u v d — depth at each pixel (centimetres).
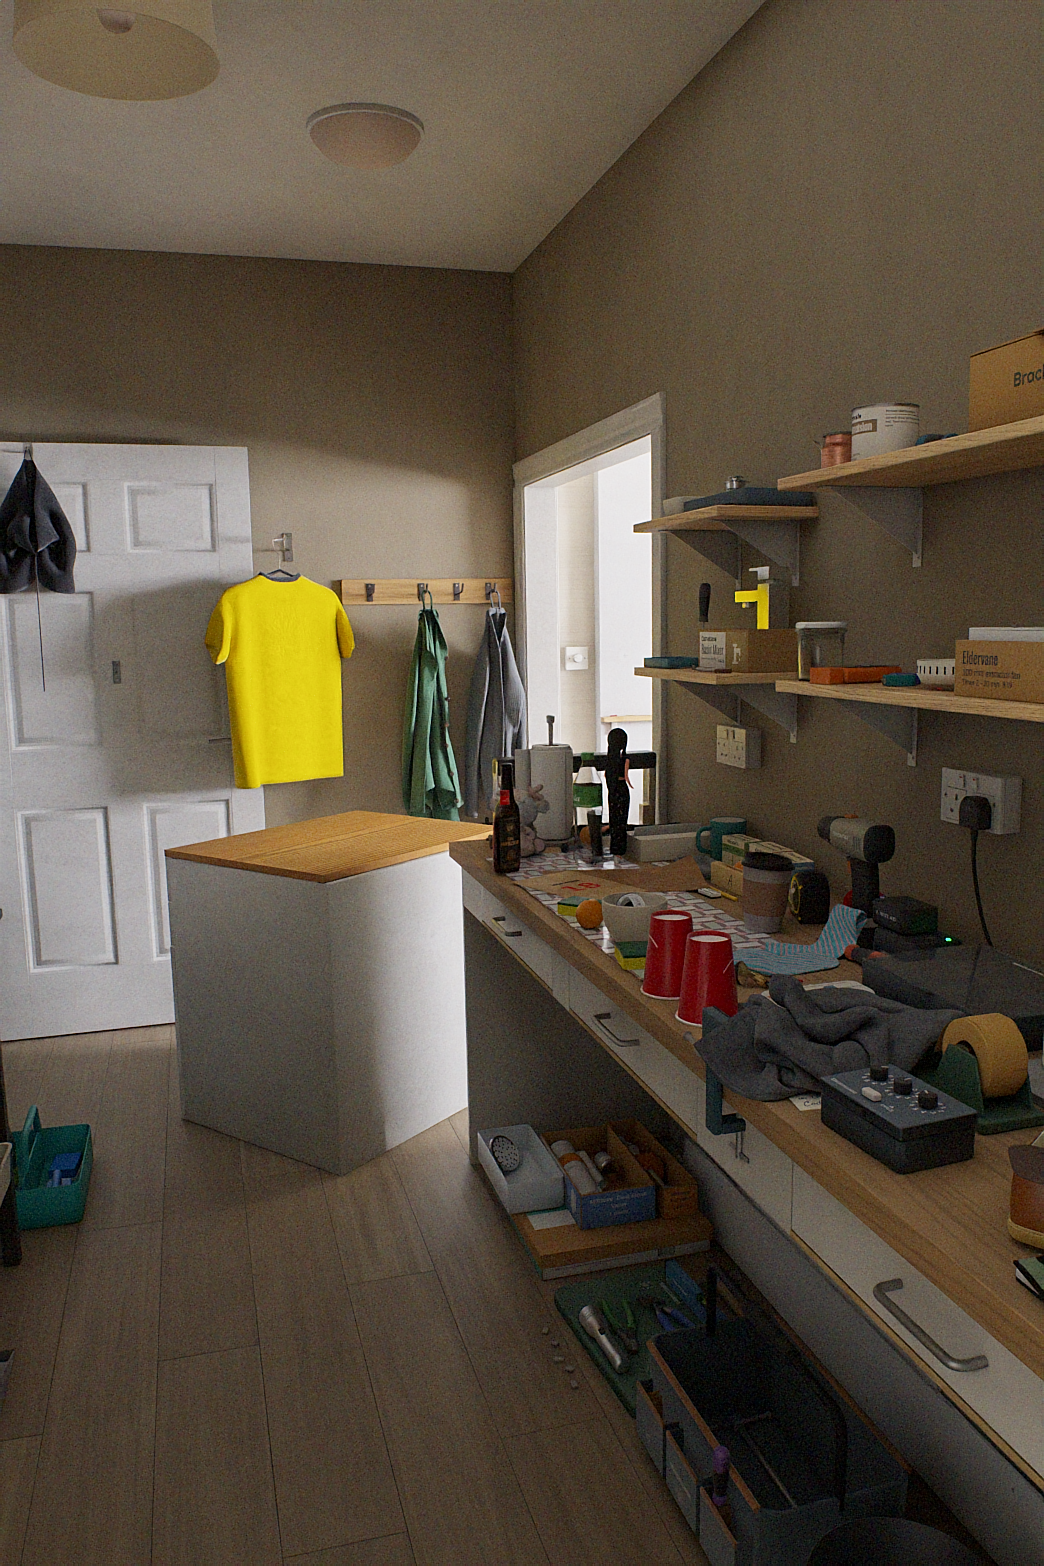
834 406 218.6
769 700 238.4
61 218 351.5
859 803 218.5
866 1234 116.2
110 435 389.7
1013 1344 90.1
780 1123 126.6
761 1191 138.7
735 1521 163.5
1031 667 142.6
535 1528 177.5
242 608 383.4
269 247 385.6
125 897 399.2
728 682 225.5
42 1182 292.2
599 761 300.7
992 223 172.6
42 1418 203.5
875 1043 131.4
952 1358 98.2
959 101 177.7
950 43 178.6
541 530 425.6
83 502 379.2
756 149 240.9
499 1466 191.2
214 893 309.2
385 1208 278.5
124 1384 213.1
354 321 407.0
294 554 412.0
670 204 284.4
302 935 291.5
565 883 238.6
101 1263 254.9
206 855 310.1
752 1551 158.2
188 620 394.0
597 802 256.4
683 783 297.8
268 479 406.1
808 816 237.2
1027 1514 163.5
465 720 437.5
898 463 163.1
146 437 393.0
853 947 182.9
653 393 301.9
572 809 284.8
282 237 375.8
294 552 411.9
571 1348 223.0
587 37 247.7
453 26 242.0
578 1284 240.0
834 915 191.8
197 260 389.9
